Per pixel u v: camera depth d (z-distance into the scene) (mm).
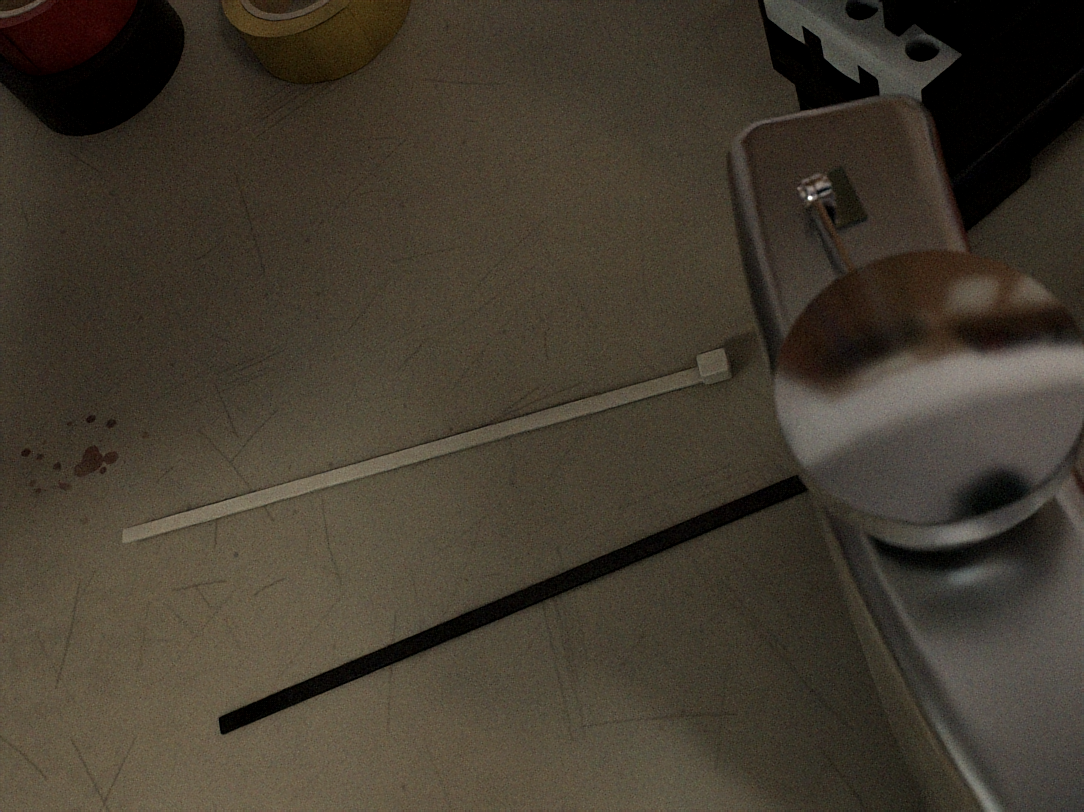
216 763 244
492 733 229
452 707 234
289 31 307
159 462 283
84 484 287
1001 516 92
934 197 124
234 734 246
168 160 328
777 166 131
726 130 274
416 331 276
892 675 109
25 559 283
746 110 275
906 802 202
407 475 260
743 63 281
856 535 111
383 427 268
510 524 247
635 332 258
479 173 291
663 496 240
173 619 263
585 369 258
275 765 240
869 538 110
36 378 307
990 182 234
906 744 154
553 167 285
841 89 228
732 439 240
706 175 270
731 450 239
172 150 329
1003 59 207
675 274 261
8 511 291
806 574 224
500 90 301
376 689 241
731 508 233
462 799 225
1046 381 93
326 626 250
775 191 130
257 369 286
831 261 124
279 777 239
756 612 224
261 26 311
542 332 265
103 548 277
